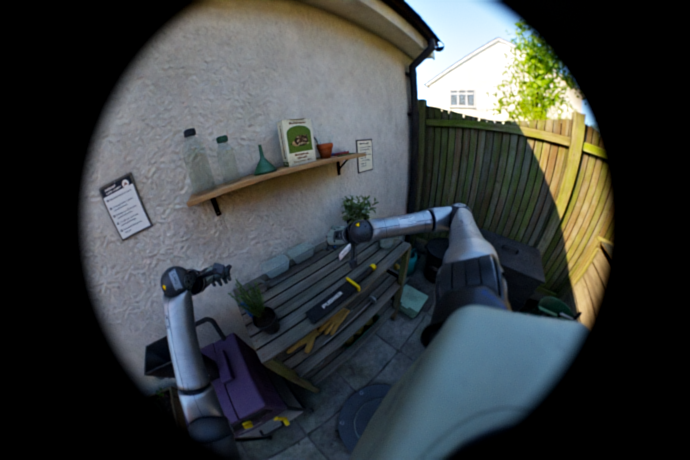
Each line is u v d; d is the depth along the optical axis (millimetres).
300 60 585
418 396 62
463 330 89
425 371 77
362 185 1177
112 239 273
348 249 900
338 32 622
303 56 584
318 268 817
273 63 518
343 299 621
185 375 145
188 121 401
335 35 622
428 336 169
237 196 639
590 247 486
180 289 220
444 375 66
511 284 686
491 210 1236
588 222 508
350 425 576
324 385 858
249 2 291
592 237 484
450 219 460
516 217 1060
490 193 1195
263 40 436
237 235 685
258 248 779
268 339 483
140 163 317
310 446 460
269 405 358
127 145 258
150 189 370
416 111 1255
